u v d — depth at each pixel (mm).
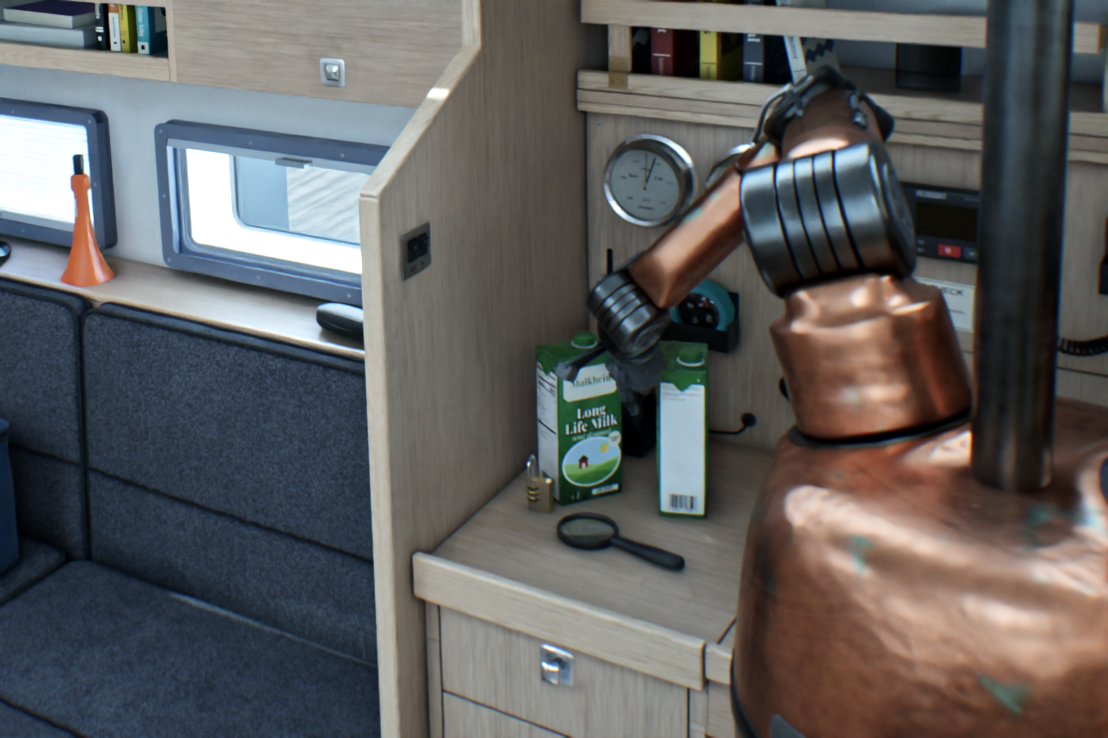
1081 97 1813
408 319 1686
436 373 1748
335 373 2216
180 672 2186
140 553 2496
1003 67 980
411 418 1707
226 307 2516
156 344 2417
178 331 2399
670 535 1773
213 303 2538
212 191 2752
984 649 919
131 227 2778
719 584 1664
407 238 1665
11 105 2861
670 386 1785
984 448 1034
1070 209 1695
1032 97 972
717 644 1522
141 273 2710
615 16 1951
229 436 2340
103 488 2538
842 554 995
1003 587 928
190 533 2422
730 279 1954
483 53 1787
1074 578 925
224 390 2336
